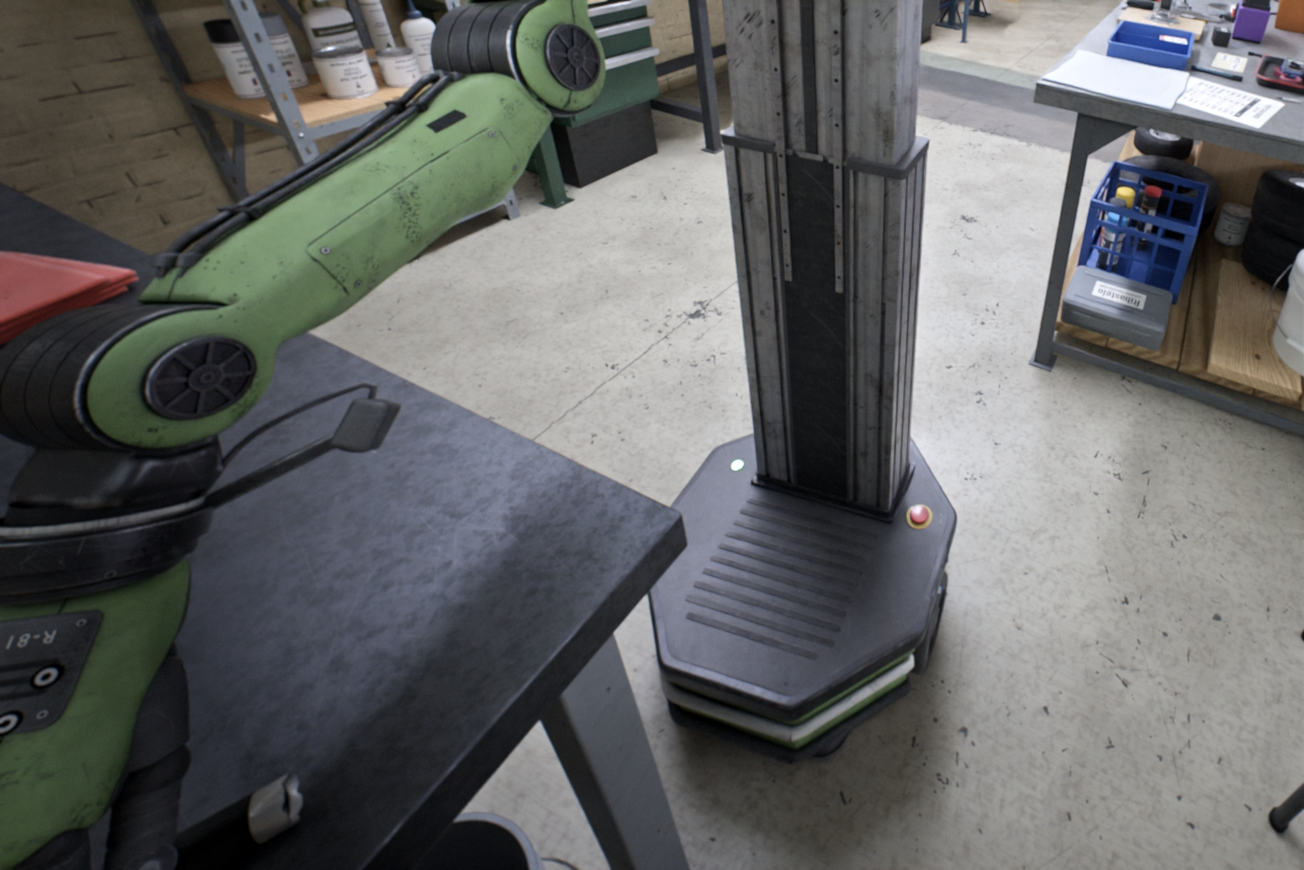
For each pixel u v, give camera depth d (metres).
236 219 0.339
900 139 0.831
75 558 0.267
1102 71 1.581
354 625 0.426
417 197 0.398
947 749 1.069
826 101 0.808
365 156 0.395
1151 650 1.237
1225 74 1.653
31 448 0.298
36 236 0.721
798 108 0.822
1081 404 1.772
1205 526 1.483
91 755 0.259
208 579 0.441
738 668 0.926
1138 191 2.235
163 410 0.284
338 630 0.423
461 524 0.491
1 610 0.263
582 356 1.735
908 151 0.871
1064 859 0.967
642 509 0.517
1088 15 6.122
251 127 1.926
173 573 0.296
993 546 1.387
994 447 1.615
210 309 0.308
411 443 0.546
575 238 2.193
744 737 0.975
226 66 1.689
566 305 1.901
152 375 0.281
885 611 1.015
